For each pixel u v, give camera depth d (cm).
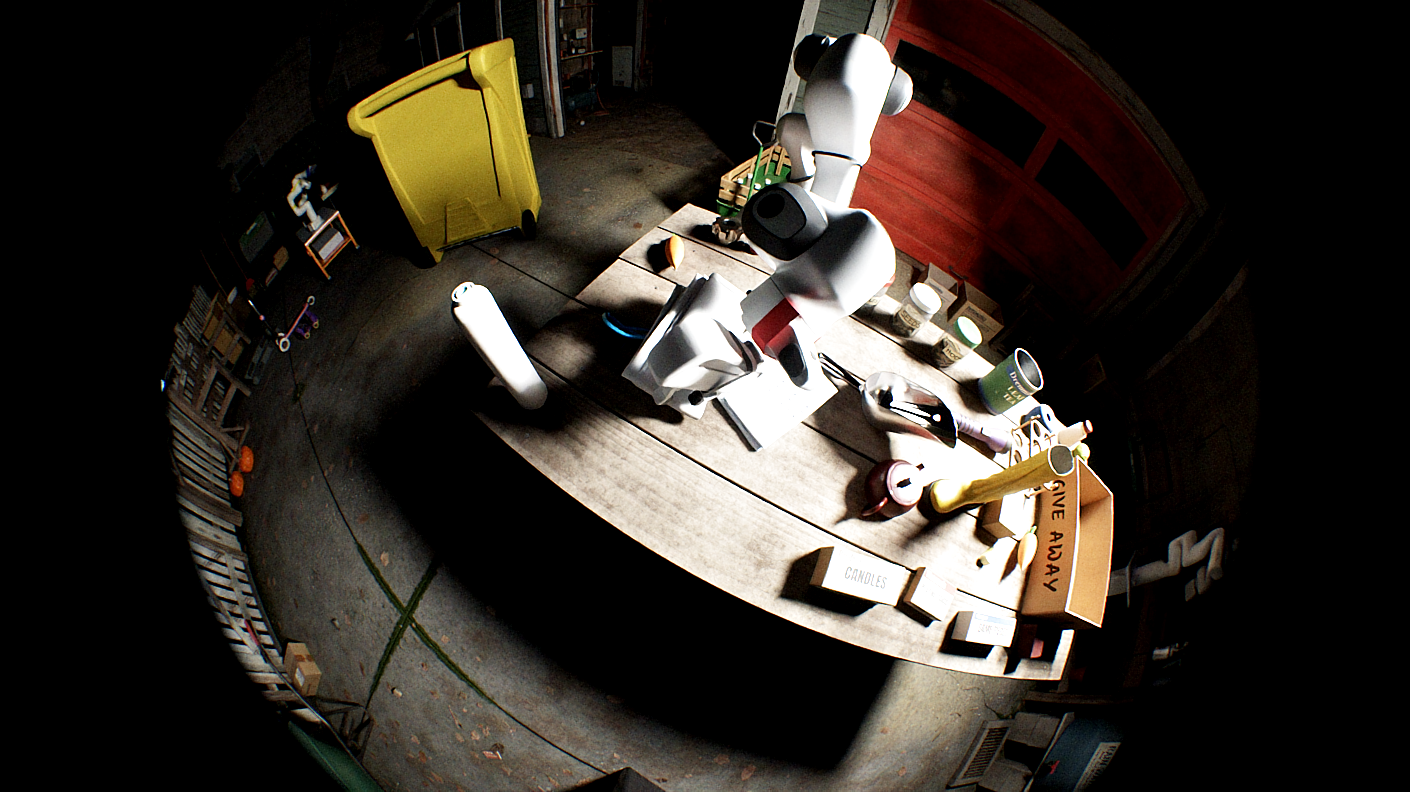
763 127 344.3
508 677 73.6
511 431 46.1
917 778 53.2
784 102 171.2
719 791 58.1
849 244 28.6
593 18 393.4
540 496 112.7
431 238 145.2
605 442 47.7
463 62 67.7
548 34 171.0
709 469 48.2
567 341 55.6
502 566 96.2
